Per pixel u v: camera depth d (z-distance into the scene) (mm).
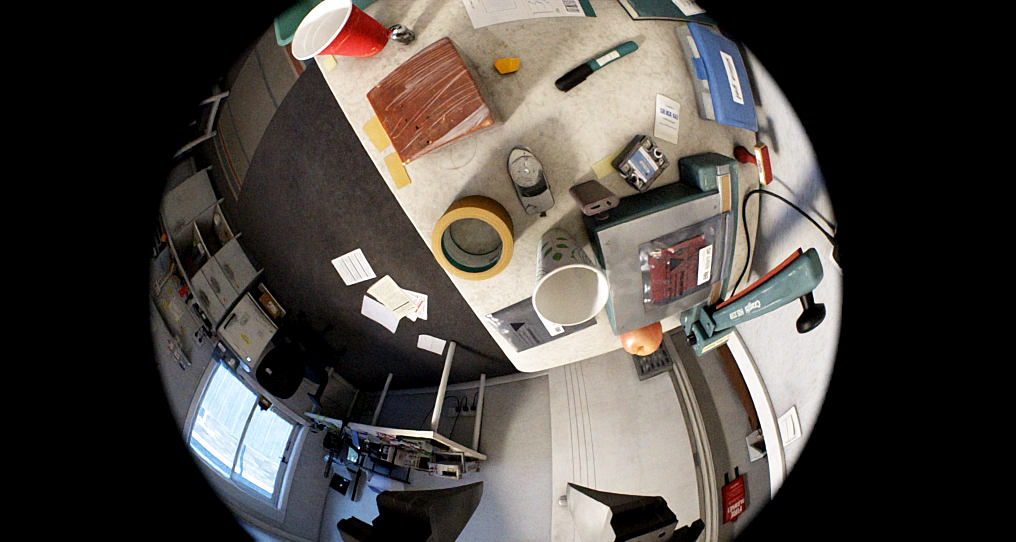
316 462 1494
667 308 287
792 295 75
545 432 1354
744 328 353
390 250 1200
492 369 1832
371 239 1161
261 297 1371
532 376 1756
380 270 1290
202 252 698
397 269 1277
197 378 563
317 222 1095
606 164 234
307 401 1800
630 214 218
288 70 442
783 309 186
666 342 1296
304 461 1365
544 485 1053
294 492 995
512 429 1477
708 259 212
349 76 165
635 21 93
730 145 162
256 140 677
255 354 1136
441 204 286
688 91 139
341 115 723
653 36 101
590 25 118
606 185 251
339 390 2279
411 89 130
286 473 1081
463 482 1256
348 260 1259
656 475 702
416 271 1277
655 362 1151
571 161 239
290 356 1280
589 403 1259
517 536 807
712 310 290
